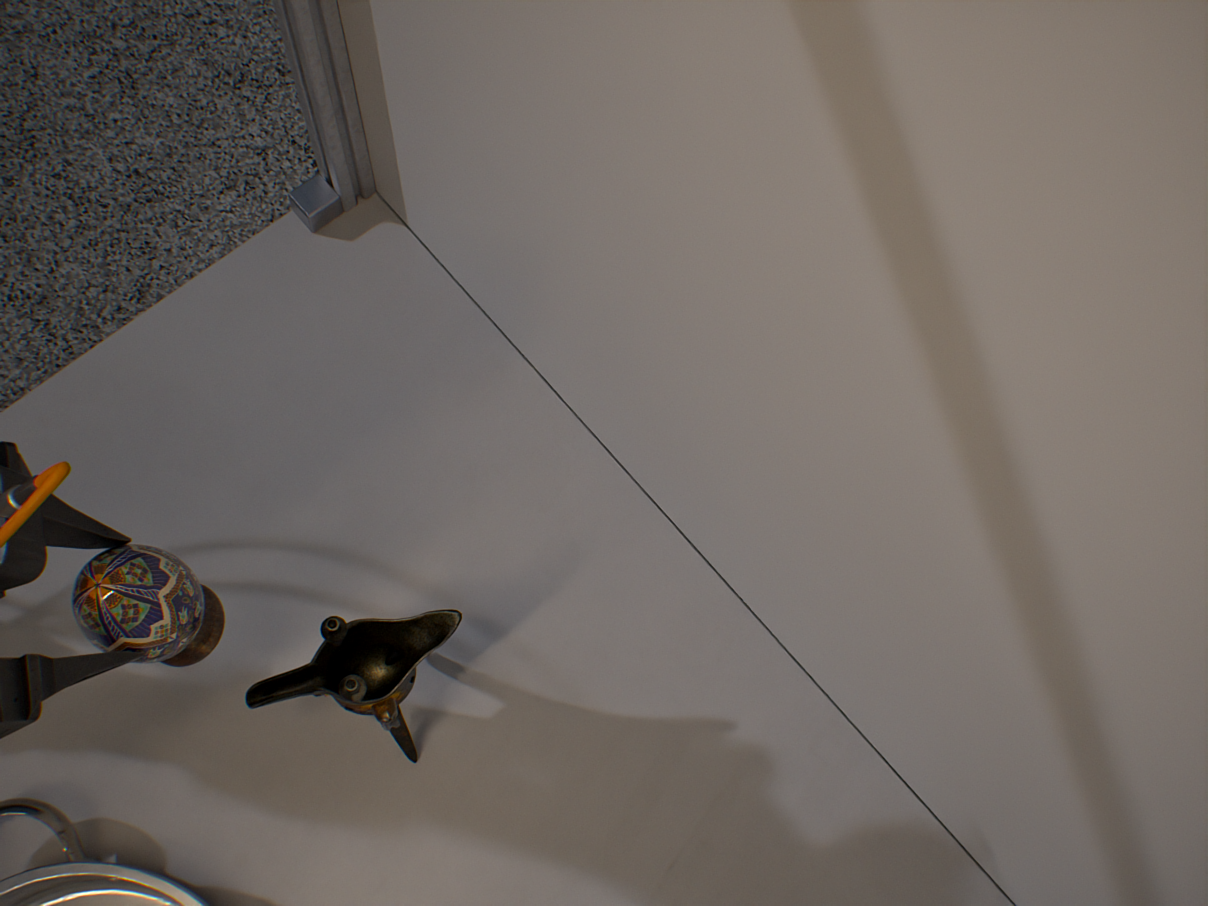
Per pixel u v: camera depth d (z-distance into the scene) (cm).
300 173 193.1
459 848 96.1
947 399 58.3
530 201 83.7
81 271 186.7
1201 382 44.0
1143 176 40.1
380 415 105.4
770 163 57.4
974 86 43.6
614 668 100.6
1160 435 47.7
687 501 97.8
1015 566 63.2
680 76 58.7
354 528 102.6
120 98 195.2
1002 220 47.1
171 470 103.1
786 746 99.6
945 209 49.4
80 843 91.5
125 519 101.7
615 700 99.9
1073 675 65.6
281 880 94.7
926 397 59.7
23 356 182.5
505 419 105.9
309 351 106.6
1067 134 41.6
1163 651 57.2
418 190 101.5
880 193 52.1
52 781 95.7
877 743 98.7
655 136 64.3
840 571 82.1
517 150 79.9
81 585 68.5
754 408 76.4
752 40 52.3
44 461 102.7
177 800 95.9
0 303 184.6
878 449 66.9
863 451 68.5
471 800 97.1
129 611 68.4
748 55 53.2
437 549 102.5
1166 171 39.2
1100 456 51.6
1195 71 35.9
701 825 97.6
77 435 103.5
